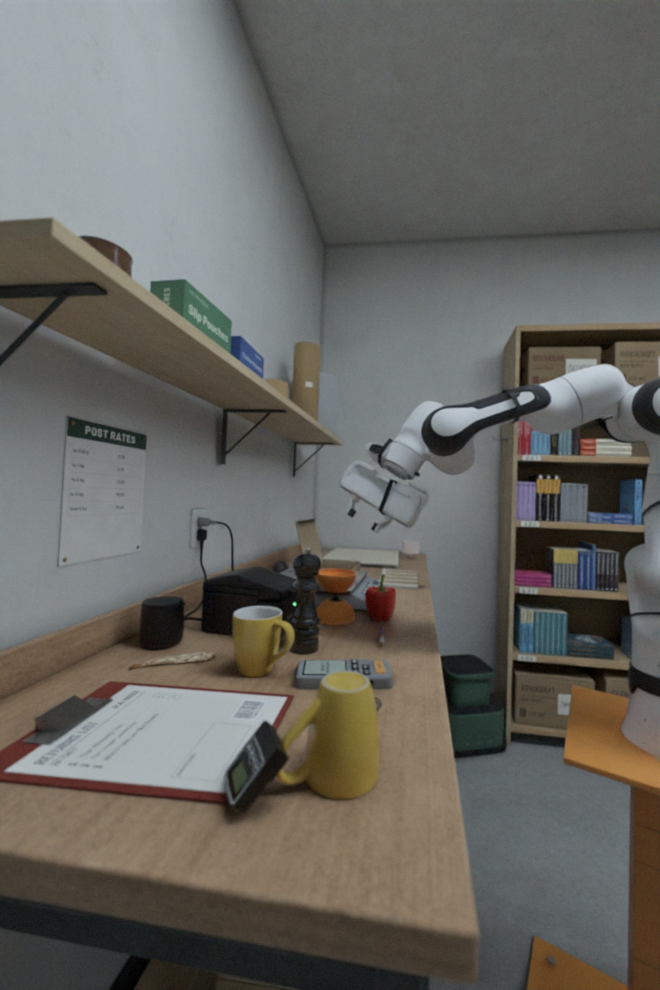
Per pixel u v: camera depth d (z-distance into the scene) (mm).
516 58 1435
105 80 797
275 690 658
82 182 751
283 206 1803
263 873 340
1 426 620
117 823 385
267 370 1679
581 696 955
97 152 783
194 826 385
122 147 846
